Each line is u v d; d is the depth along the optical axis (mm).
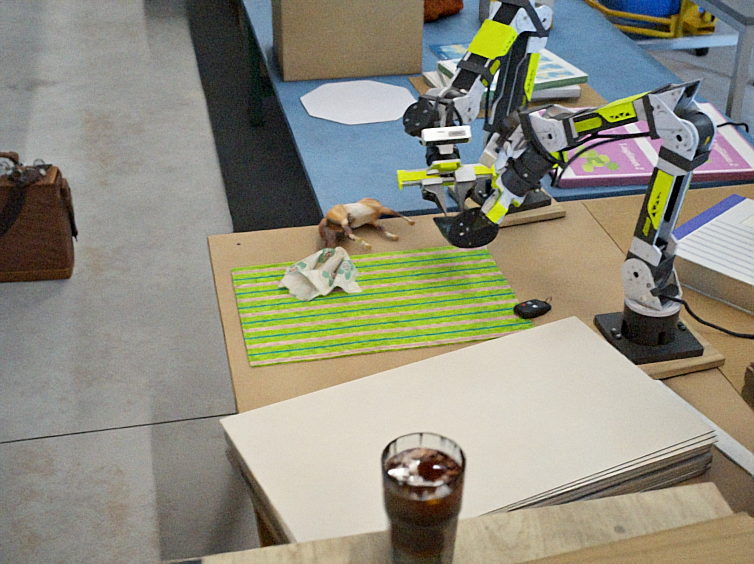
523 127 1935
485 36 2209
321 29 3028
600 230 2350
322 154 2674
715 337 2000
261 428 1662
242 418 1682
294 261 2235
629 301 1915
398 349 1966
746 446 1743
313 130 2798
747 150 2647
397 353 1959
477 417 1685
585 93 3010
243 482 1656
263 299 2104
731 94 3103
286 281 2121
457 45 3335
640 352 1904
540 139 1927
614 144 2674
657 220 1818
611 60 3239
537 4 2240
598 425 1670
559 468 1586
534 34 2243
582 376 1776
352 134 2777
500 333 2007
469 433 1653
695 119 1730
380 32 3060
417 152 2686
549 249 2279
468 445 1629
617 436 1647
